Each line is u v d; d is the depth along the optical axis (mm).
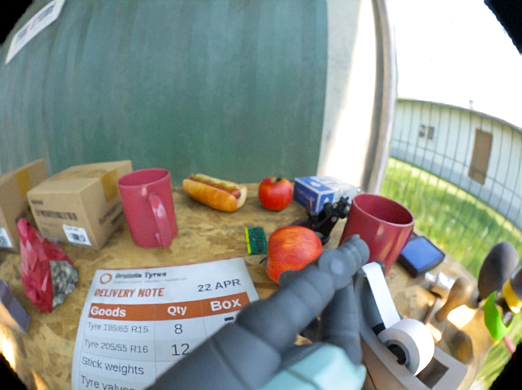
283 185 339
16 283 73
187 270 208
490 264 90
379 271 133
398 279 193
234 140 566
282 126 581
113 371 73
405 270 206
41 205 161
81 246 201
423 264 193
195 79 446
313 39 456
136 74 387
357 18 490
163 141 510
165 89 445
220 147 564
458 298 83
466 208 2048
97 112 397
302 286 58
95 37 266
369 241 162
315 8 395
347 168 809
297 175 665
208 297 176
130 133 458
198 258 232
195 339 129
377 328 112
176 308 157
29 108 242
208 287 189
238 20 394
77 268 165
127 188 194
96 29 250
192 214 334
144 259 214
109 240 235
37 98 254
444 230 1562
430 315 114
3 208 88
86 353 74
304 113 572
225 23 391
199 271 209
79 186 181
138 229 219
